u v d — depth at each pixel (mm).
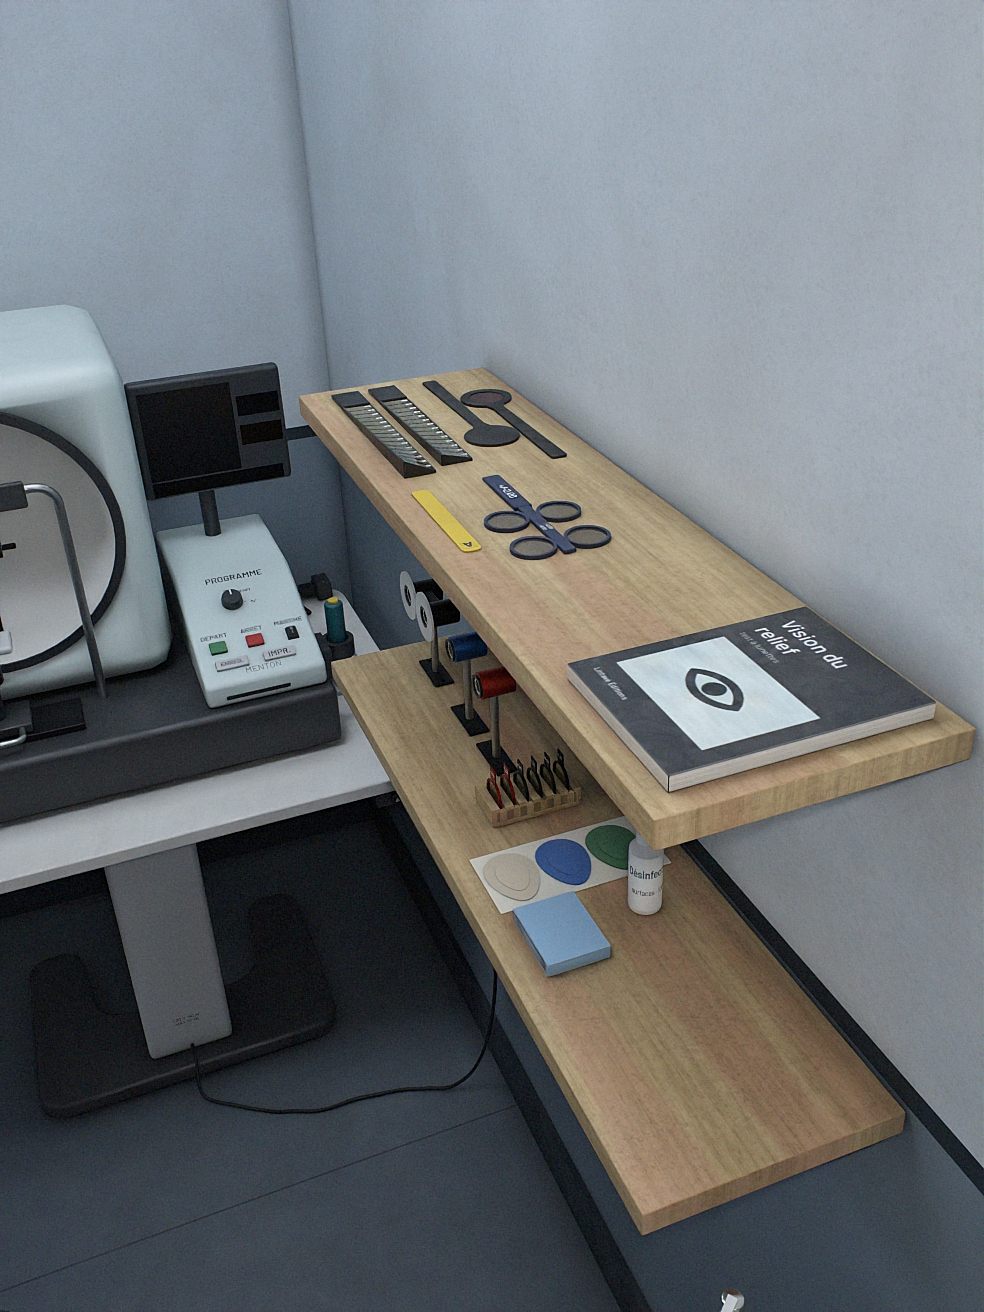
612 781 793
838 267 852
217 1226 1996
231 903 2665
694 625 948
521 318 1405
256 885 2712
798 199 878
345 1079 2240
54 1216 2026
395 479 1232
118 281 2166
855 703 819
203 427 2037
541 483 1208
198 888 2100
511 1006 2112
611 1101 1016
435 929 2505
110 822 1847
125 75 2029
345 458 1311
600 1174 1836
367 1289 1894
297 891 2689
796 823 1069
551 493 1185
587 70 1131
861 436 867
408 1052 2288
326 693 1943
